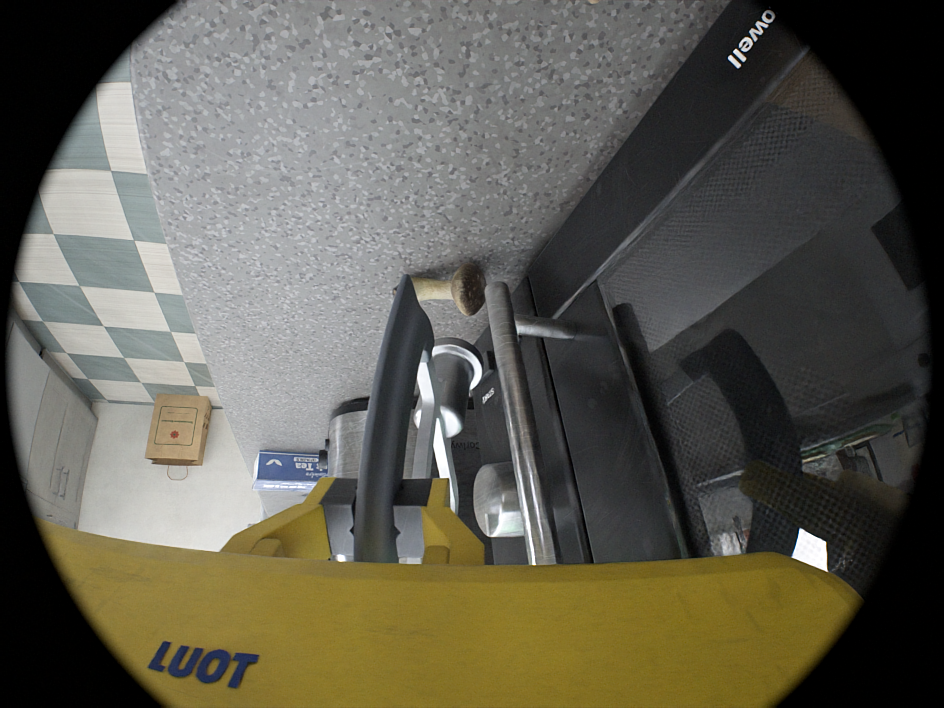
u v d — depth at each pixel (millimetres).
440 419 188
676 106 143
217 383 358
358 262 243
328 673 53
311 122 162
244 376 353
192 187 180
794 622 55
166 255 1355
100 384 2101
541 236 241
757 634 55
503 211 221
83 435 2066
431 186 201
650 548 142
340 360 347
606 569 73
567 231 207
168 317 1667
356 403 416
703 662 52
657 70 156
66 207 1080
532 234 239
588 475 178
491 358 280
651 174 155
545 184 207
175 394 2321
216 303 259
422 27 135
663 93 149
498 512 208
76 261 1289
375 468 111
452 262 253
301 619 62
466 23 136
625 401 161
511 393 162
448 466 207
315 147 173
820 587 60
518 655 56
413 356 136
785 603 60
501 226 230
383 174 191
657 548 139
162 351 1894
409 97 159
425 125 171
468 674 53
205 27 121
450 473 212
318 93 152
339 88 151
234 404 403
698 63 132
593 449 176
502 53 147
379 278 258
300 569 74
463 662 55
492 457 269
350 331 309
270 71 141
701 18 136
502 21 136
